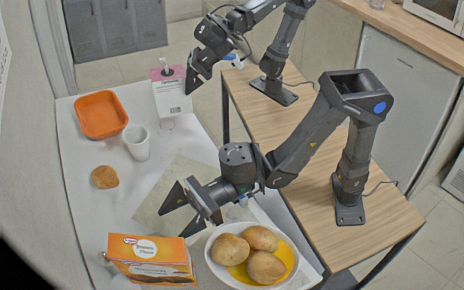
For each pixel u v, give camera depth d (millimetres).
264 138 952
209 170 836
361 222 652
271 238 552
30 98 655
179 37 2992
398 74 1392
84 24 2317
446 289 836
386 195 739
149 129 958
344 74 589
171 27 3159
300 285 508
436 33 1330
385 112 559
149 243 438
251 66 1320
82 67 2356
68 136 845
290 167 573
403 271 1006
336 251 582
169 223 644
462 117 1288
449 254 1037
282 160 554
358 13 1532
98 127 914
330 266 542
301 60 2067
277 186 603
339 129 1001
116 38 2521
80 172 728
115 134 893
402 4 1625
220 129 1955
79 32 2310
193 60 919
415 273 979
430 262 1021
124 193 704
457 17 1239
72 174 711
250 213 708
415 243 1155
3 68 480
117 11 2455
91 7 2275
